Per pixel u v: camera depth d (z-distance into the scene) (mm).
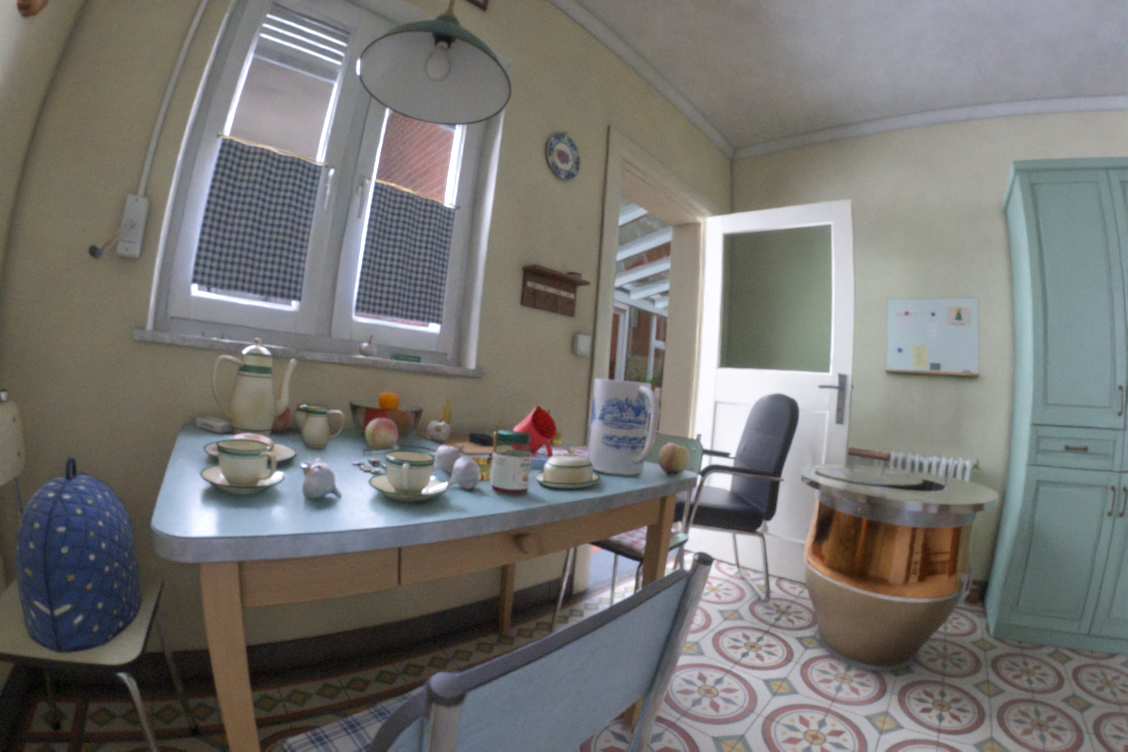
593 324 2063
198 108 1007
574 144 1926
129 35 735
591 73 2024
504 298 1708
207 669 928
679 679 1350
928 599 1119
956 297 1950
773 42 1903
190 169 1019
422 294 1560
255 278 1168
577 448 1428
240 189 1114
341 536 514
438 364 1661
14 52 394
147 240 867
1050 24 1004
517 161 1728
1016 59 1313
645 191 2551
